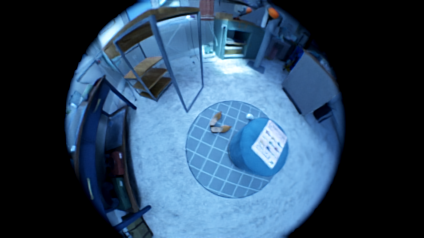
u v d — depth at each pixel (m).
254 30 0.876
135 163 0.764
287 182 0.610
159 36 0.242
